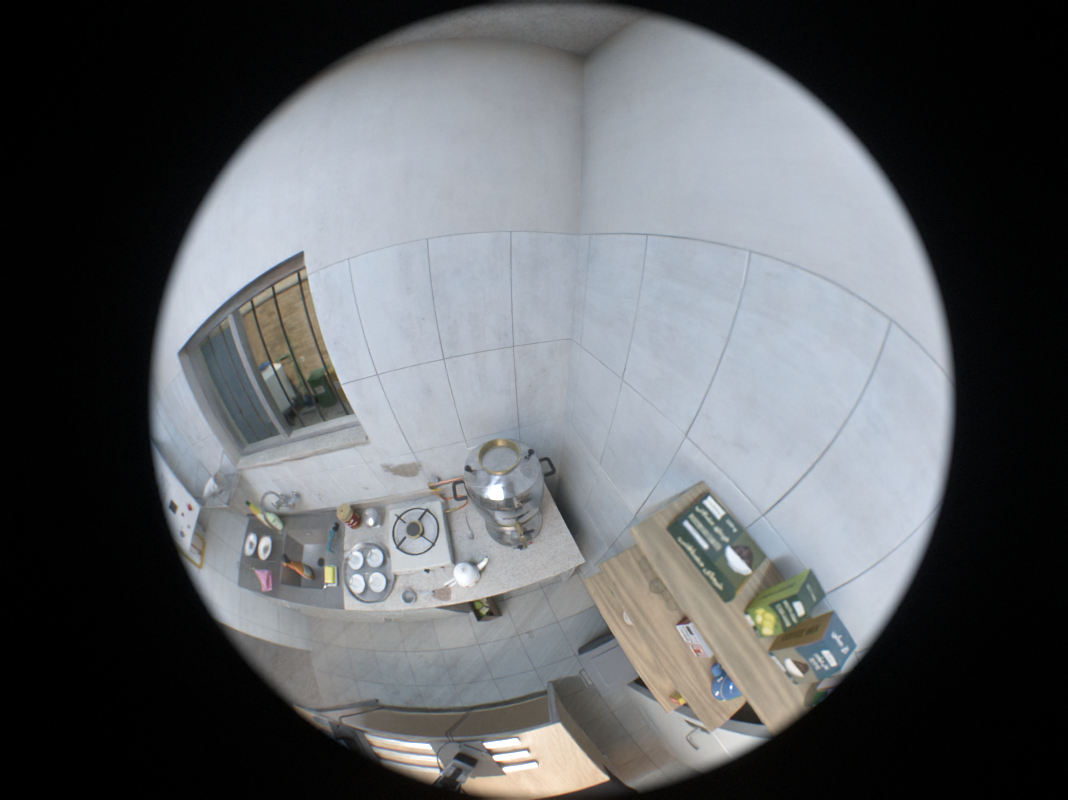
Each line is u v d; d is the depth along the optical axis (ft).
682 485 1.593
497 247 1.916
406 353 2.133
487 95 0.740
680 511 1.194
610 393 2.355
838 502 0.428
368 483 2.803
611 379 2.284
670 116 0.560
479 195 1.516
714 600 0.696
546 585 4.465
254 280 0.716
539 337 2.713
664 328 1.493
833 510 0.448
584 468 3.378
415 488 3.281
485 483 2.088
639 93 0.545
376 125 0.540
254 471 1.479
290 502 1.934
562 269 2.312
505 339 2.552
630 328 1.838
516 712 1.377
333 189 0.784
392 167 0.970
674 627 1.112
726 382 1.120
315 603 1.216
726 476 1.195
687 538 0.943
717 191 0.702
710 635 0.536
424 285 1.837
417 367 2.279
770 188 0.420
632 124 0.836
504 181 1.504
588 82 0.732
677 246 1.146
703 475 1.382
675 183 0.908
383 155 0.834
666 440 1.713
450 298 2.031
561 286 2.432
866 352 0.292
